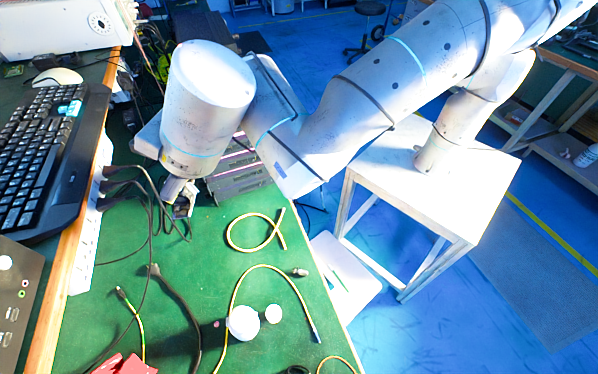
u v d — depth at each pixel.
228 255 0.752
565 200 1.691
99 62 0.742
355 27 3.707
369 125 0.324
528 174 1.842
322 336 0.615
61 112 0.545
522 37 0.311
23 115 0.529
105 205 0.463
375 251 1.484
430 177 0.907
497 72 0.618
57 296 0.324
